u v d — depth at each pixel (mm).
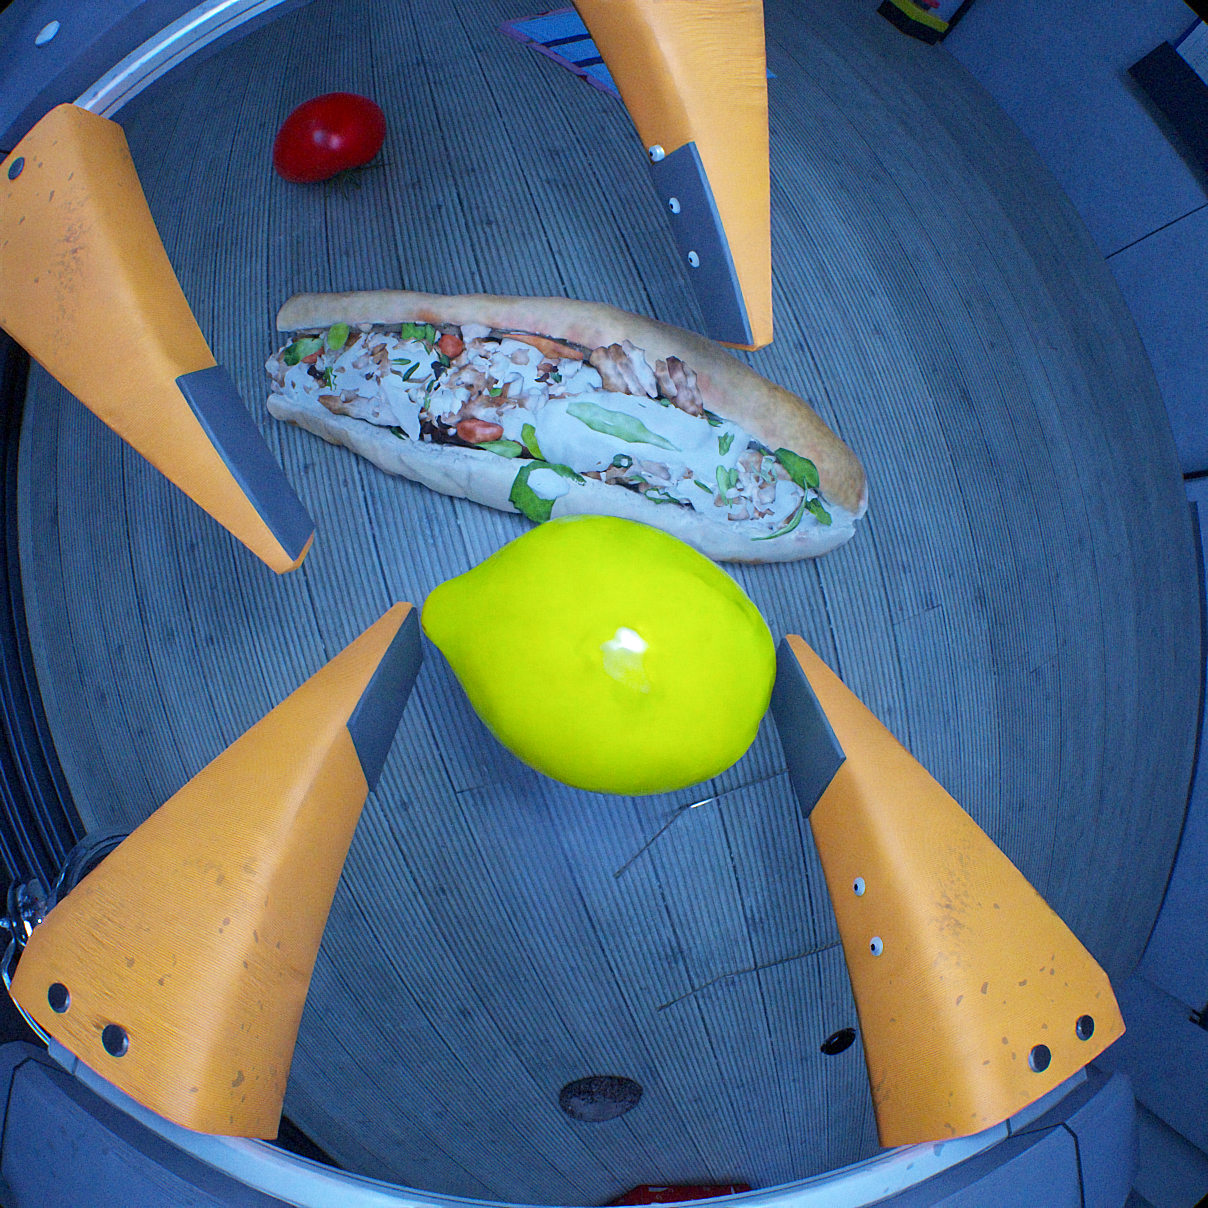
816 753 91
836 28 240
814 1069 257
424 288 219
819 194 238
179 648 212
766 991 248
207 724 214
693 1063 246
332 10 190
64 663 200
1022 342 257
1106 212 314
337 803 73
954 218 250
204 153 193
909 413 246
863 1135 273
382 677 92
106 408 50
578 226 226
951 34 312
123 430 54
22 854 166
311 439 217
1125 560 274
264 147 201
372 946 225
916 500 247
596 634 92
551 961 235
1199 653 303
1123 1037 364
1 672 165
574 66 218
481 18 209
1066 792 271
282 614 218
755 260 71
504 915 232
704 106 52
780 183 236
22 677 184
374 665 91
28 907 87
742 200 64
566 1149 241
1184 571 292
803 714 100
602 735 93
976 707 255
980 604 253
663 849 238
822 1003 253
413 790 226
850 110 241
